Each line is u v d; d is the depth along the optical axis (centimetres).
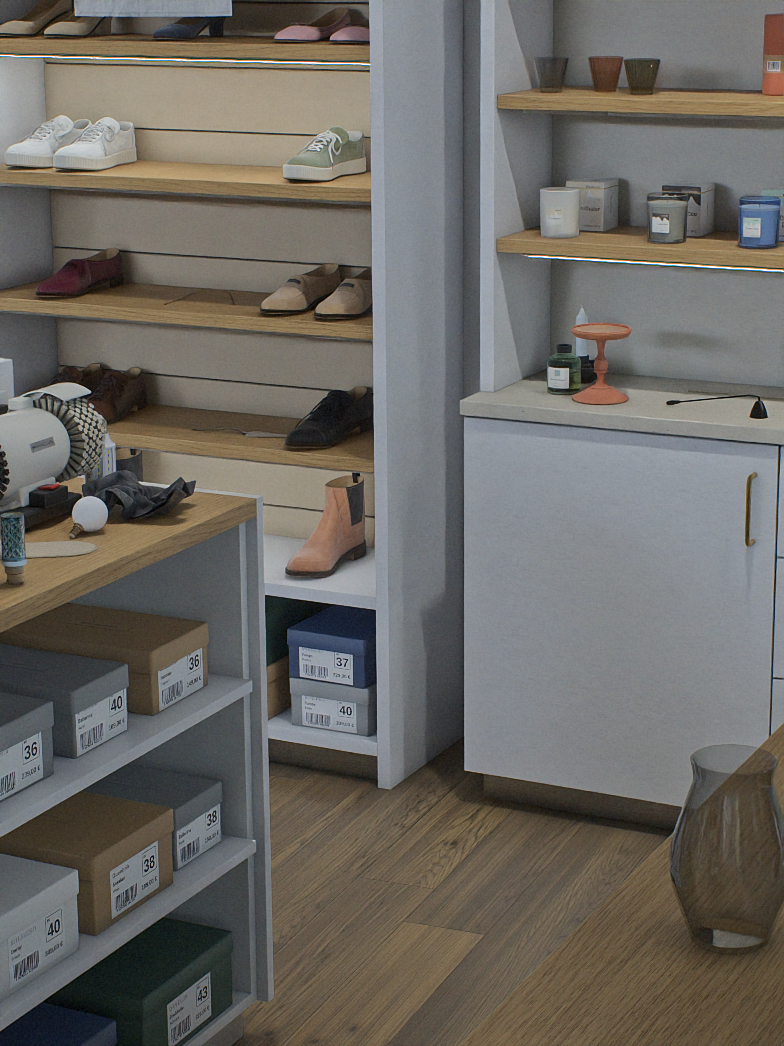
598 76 476.4
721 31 462.8
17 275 534.6
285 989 403.7
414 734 503.2
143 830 348.0
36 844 341.9
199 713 354.1
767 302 471.1
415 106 472.1
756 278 471.0
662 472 449.0
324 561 501.4
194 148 522.2
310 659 499.9
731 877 223.0
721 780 458.2
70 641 354.4
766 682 449.2
